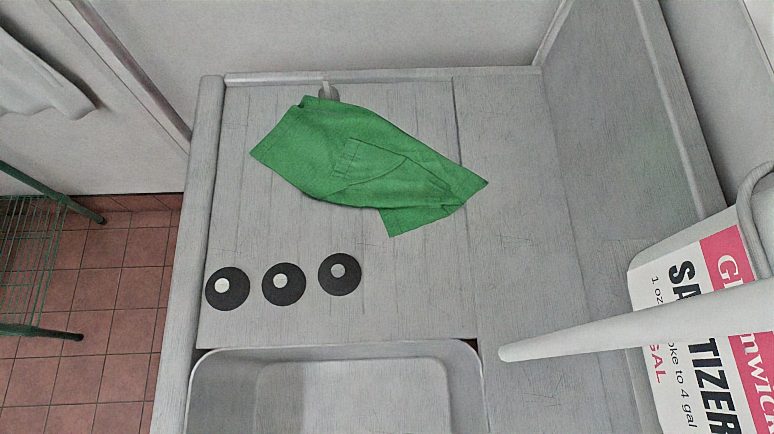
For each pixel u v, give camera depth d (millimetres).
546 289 646
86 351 1460
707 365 238
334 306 646
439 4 791
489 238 674
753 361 208
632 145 513
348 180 713
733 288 90
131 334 1481
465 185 700
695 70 472
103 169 1334
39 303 1515
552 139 737
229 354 667
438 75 779
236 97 775
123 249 1587
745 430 214
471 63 944
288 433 842
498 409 588
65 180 1393
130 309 1511
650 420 294
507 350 228
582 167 642
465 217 699
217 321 637
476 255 664
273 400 863
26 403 1402
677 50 500
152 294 1530
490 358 611
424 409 860
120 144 1201
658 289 278
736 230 215
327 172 720
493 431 578
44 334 1312
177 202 1570
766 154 389
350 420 852
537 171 715
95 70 919
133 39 841
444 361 867
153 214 1636
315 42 867
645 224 493
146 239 1601
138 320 1498
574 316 633
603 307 594
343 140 741
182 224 673
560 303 639
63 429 1377
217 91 761
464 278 663
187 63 910
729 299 89
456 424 807
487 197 698
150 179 1410
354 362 890
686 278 252
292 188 713
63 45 849
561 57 702
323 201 706
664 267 271
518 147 731
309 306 646
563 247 670
